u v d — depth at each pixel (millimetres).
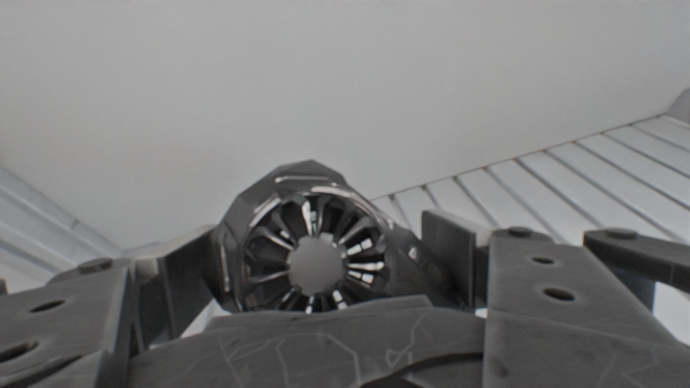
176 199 259
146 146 217
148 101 196
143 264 58
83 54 169
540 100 289
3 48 158
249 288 70
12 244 204
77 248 238
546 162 328
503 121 296
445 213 90
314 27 190
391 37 208
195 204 268
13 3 147
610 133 349
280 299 69
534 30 233
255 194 78
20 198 206
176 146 223
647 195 270
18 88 172
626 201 270
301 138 248
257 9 175
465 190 326
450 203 305
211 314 260
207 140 227
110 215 252
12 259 213
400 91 241
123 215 256
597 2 230
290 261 72
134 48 173
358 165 287
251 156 247
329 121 243
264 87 209
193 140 224
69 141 201
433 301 74
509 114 292
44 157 204
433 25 209
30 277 230
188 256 69
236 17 175
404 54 219
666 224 244
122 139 209
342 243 74
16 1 147
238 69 196
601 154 324
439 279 78
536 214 279
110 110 193
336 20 191
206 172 247
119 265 52
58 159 207
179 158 231
